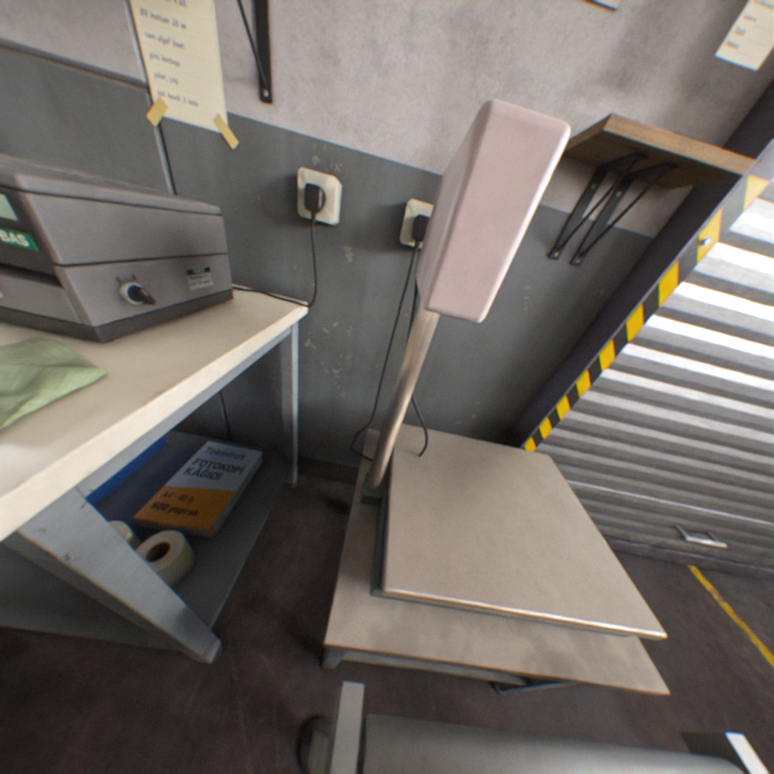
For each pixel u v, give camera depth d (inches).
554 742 11.12
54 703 21.29
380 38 16.16
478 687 27.84
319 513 40.01
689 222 18.89
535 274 23.54
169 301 15.00
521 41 15.84
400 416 15.70
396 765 9.50
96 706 21.61
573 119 17.63
